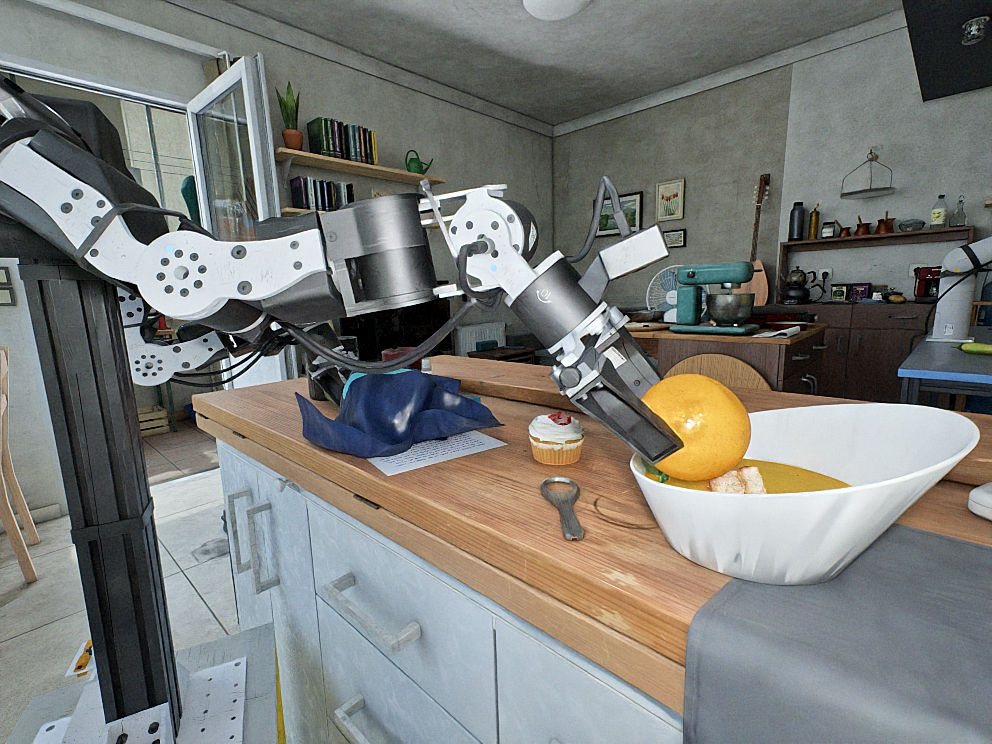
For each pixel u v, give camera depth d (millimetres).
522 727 451
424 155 3714
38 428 2274
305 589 786
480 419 657
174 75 2525
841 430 386
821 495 257
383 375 655
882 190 2970
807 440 403
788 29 3106
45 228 330
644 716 353
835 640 270
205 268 318
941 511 486
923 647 265
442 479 513
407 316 3509
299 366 3145
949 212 2975
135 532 553
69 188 328
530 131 4585
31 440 2261
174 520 2265
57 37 2208
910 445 331
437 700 550
